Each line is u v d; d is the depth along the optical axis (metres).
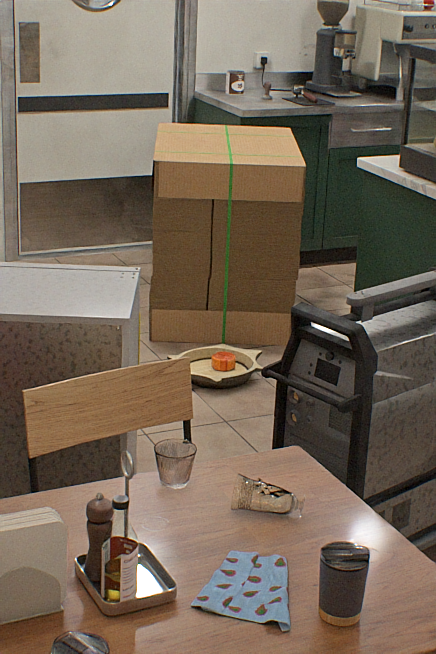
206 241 5.099
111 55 6.206
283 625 1.962
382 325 3.279
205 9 6.290
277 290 5.185
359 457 3.100
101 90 6.247
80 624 1.943
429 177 4.498
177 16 6.295
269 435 4.388
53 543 1.933
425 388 3.233
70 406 2.788
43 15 5.981
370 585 2.092
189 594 2.040
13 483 3.205
